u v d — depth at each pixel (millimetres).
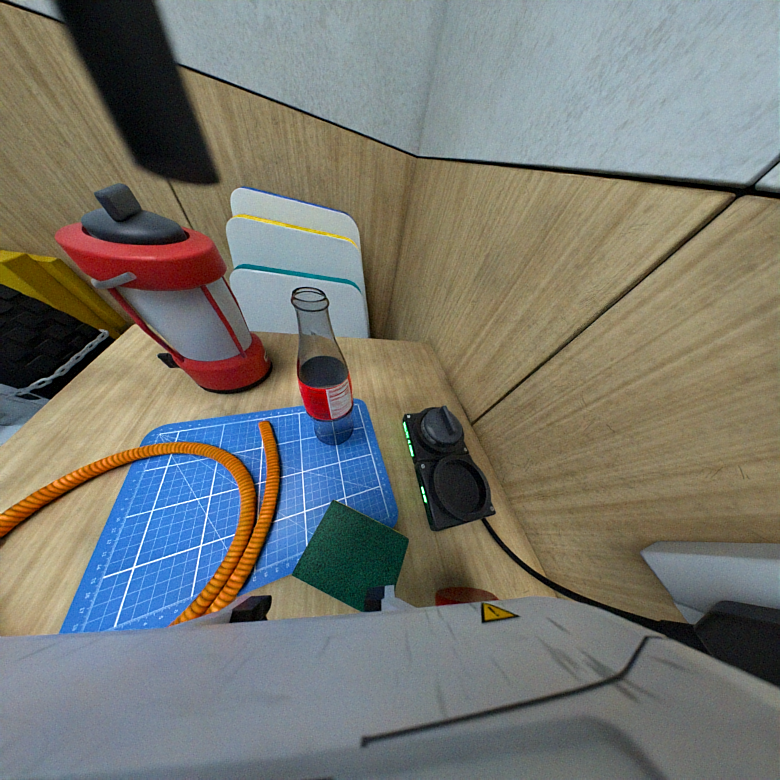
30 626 134
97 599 147
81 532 168
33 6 308
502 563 230
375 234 675
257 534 183
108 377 260
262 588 174
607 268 170
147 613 149
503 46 258
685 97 126
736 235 113
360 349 426
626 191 156
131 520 179
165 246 161
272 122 452
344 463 259
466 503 245
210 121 434
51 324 406
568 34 187
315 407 184
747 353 112
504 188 269
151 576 161
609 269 169
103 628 140
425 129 486
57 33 328
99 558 160
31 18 314
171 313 188
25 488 177
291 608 170
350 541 183
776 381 104
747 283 111
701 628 101
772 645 83
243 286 472
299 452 255
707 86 118
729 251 115
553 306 215
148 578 160
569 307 200
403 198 612
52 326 403
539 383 234
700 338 127
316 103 444
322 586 162
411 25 391
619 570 170
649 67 140
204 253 178
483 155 303
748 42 105
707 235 122
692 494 132
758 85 104
